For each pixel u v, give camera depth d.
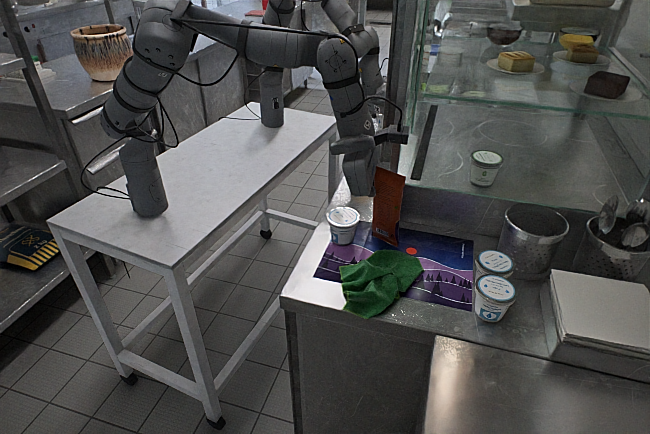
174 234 1.163
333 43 0.737
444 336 0.790
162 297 2.076
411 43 0.839
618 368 0.705
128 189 1.208
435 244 1.006
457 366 0.731
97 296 1.405
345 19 1.267
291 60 0.764
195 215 1.239
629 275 0.832
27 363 1.763
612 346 0.694
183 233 1.167
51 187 2.000
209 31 0.778
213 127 1.765
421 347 0.829
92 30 2.019
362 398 0.987
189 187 1.368
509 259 0.859
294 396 1.134
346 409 1.034
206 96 2.702
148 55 0.747
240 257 2.326
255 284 2.154
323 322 0.874
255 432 1.532
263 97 1.702
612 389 0.697
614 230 0.903
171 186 1.373
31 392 1.656
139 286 2.137
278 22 1.429
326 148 3.446
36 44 3.362
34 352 1.808
